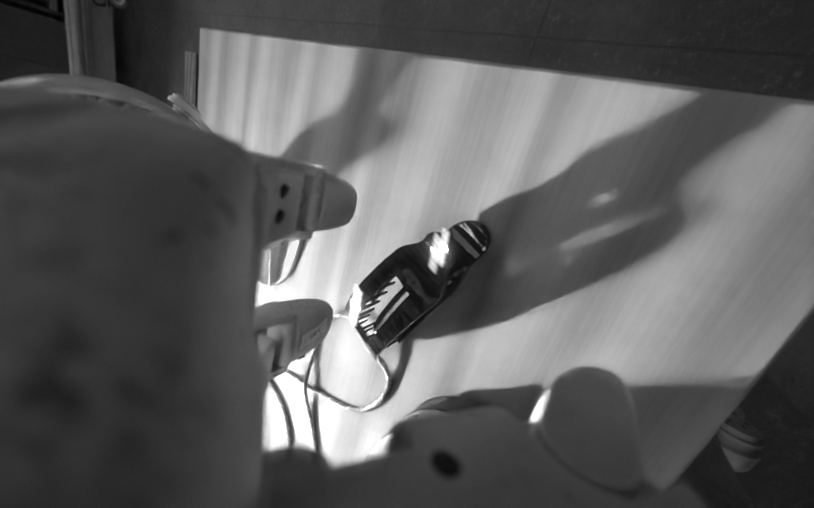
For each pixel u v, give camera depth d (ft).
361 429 0.990
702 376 0.498
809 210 0.413
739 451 1.579
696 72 2.402
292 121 0.983
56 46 11.556
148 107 0.641
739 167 0.444
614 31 2.649
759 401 2.445
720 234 0.464
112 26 9.221
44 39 11.293
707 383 0.495
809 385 0.842
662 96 0.481
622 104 0.510
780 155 0.421
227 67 1.150
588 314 0.579
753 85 2.245
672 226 0.494
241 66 1.099
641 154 0.504
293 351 0.438
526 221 0.620
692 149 0.469
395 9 3.808
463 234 0.660
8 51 10.829
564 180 0.572
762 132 0.427
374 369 0.921
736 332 0.468
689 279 0.491
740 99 0.435
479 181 0.664
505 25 3.128
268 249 1.028
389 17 3.870
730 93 0.441
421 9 3.616
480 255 0.644
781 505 2.452
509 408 0.693
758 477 2.506
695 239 0.481
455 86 0.666
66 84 0.562
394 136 0.771
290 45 0.942
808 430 2.316
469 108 0.655
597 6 2.692
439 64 0.680
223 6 5.862
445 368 0.777
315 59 0.890
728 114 0.443
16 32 10.797
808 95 2.111
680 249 0.492
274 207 0.275
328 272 0.980
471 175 0.672
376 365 0.914
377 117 0.793
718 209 0.462
